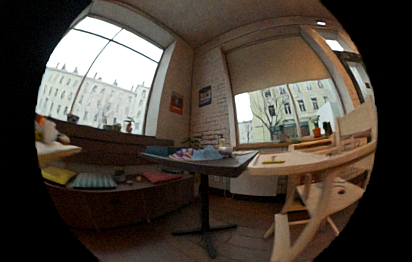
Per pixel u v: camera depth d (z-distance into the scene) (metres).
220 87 1.648
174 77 1.718
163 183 0.813
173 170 1.112
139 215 0.517
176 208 0.852
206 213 0.566
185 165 0.310
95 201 0.270
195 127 1.833
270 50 1.351
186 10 1.145
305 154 0.244
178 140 1.647
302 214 0.410
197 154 0.395
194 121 1.872
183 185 1.013
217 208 0.957
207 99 1.767
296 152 0.349
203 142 1.668
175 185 0.926
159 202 0.721
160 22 1.351
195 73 2.139
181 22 1.477
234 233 0.501
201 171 0.270
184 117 1.839
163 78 1.551
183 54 1.997
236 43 1.685
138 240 0.296
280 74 1.241
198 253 0.300
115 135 0.802
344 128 0.169
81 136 0.458
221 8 1.105
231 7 1.045
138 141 1.032
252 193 0.981
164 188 0.812
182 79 1.901
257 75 1.497
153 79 1.830
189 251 0.314
